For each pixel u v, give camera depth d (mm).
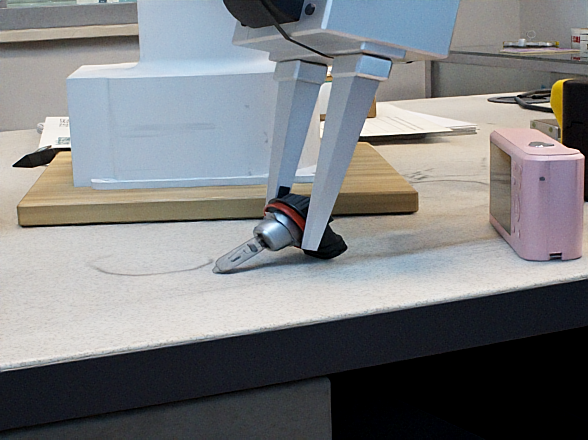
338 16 523
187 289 535
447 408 1342
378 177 731
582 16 2662
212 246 618
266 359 480
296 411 504
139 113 704
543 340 1369
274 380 484
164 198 678
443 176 810
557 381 1358
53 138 972
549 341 1360
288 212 564
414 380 1313
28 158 886
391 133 962
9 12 2354
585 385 1317
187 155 712
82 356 449
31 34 2318
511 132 636
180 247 618
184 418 482
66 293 532
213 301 515
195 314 495
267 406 497
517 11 2841
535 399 1135
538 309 536
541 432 1052
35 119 2394
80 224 680
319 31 525
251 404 494
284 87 601
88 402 450
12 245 630
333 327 490
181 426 482
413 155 904
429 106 1225
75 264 586
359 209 684
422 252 595
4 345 457
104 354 450
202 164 714
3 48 2335
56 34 2339
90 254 606
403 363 1301
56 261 593
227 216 680
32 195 697
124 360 453
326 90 1046
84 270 573
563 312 542
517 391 1381
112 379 453
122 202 675
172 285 542
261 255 596
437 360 1260
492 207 648
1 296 529
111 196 688
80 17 2419
